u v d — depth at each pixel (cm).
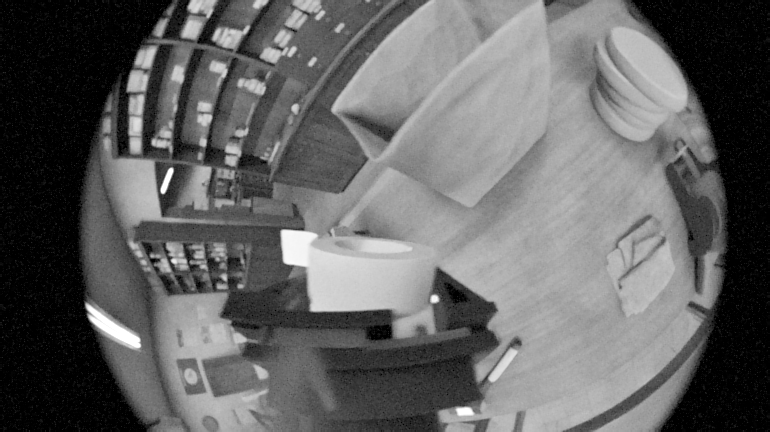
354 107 18.0
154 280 100.9
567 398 63.9
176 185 213.0
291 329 6.2
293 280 10.3
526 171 25.8
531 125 19.0
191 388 86.4
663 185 9.3
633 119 10.0
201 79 48.4
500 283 28.1
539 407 74.9
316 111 107.3
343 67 88.2
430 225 36.3
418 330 37.0
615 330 14.5
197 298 181.4
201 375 115.4
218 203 298.6
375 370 5.4
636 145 12.4
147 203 67.0
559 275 22.3
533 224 25.2
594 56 8.9
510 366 25.1
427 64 17.0
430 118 11.3
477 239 30.8
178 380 75.3
